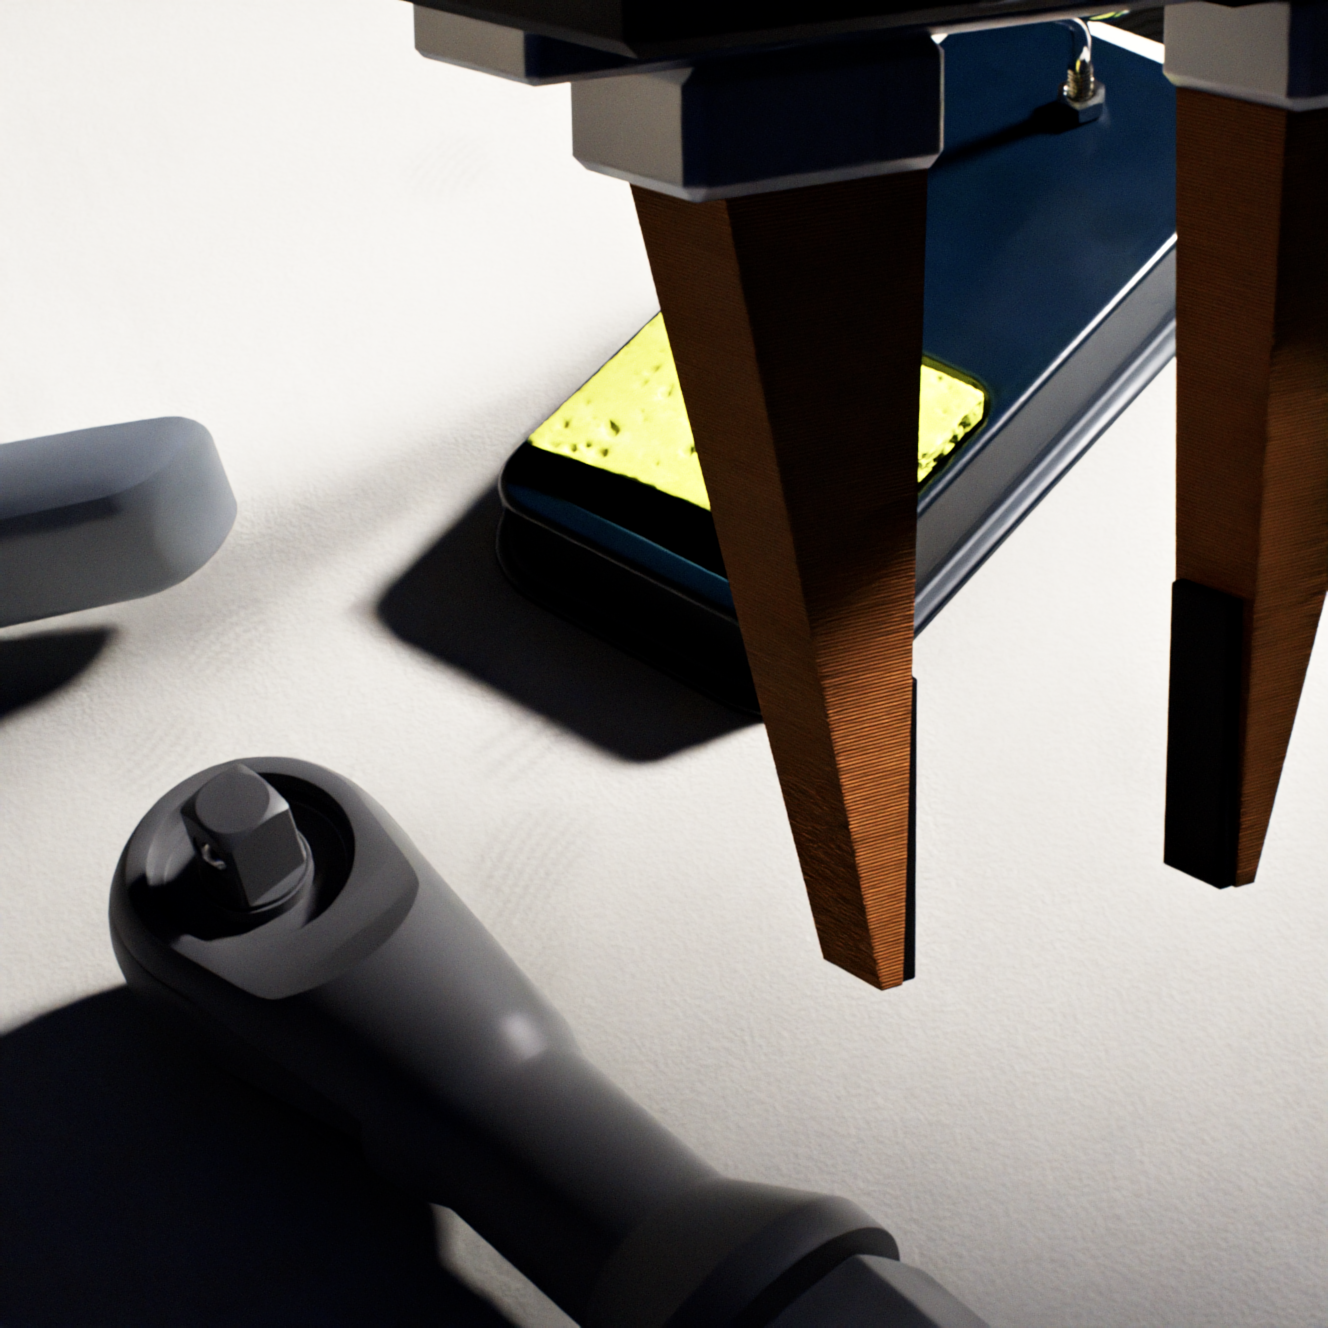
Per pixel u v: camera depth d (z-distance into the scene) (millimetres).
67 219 595
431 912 453
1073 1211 458
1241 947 481
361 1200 470
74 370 573
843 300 333
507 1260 442
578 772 511
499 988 447
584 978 489
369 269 580
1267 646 377
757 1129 471
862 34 323
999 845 496
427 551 541
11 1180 478
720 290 330
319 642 531
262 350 571
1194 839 387
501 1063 440
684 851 501
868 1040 478
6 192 601
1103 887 490
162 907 463
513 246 580
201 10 625
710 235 328
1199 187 369
